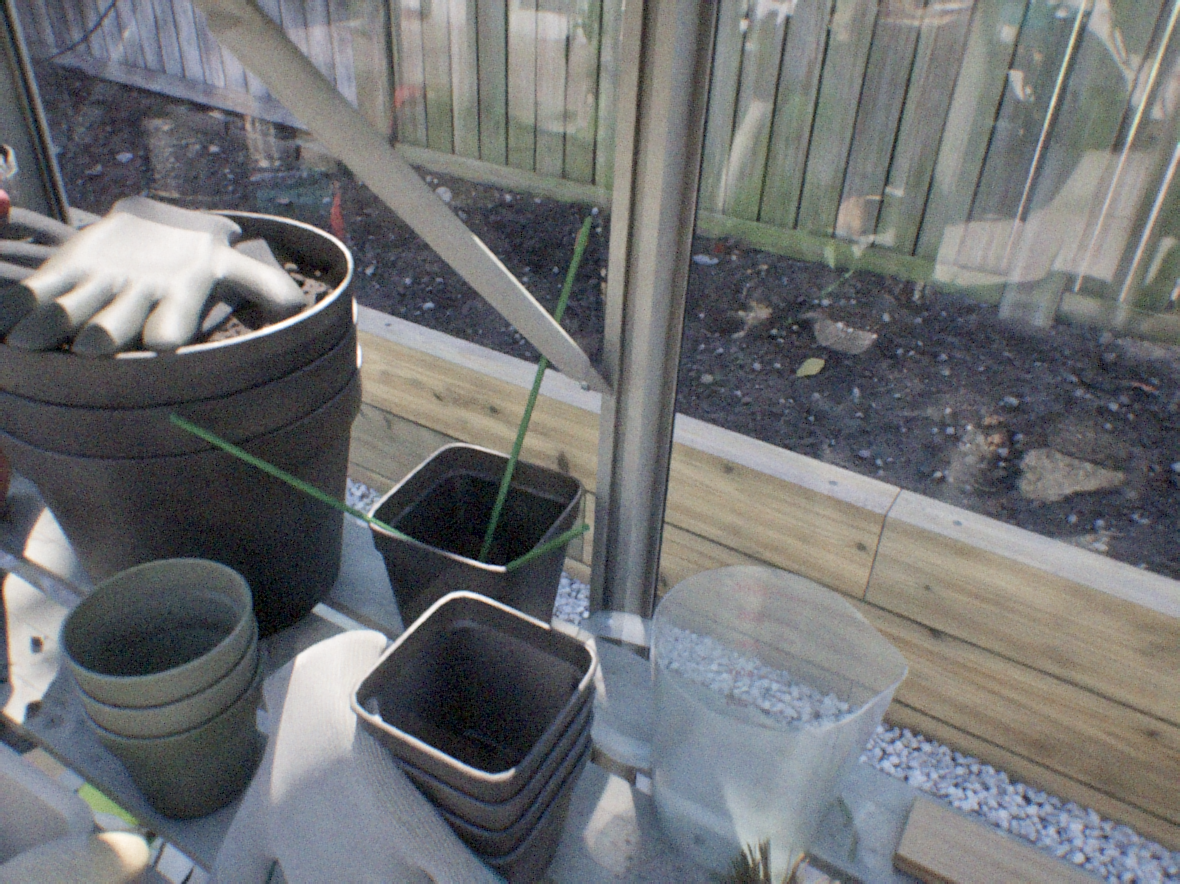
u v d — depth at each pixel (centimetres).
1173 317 202.0
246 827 46.0
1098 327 210.6
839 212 232.4
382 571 72.3
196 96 336.8
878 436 189.4
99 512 55.5
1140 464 177.7
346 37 291.4
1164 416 193.8
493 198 281.6
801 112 226.9
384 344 215.0
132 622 52.9
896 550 166.2
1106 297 209.1
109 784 55.5
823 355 218.0
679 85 48.9
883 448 187.3
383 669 44.8
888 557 167.7
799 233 238.4
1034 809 167.6
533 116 267.7
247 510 57.6
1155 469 176.4
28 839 47.9
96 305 53.4
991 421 189.1
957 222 218.6
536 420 199.7
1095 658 155.1
